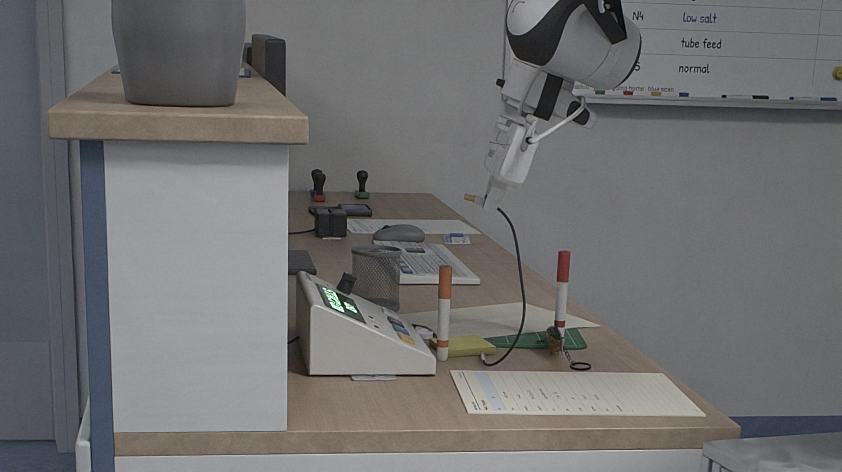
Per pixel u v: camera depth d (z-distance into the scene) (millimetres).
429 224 3204
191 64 1491
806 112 3906
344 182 3769
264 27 3612
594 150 3847
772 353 4119
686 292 4018
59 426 3894
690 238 3969
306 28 3629
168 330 1515
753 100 3780
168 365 1527
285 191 1487
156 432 1550
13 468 3772
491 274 2605
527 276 2598
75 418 3894
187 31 1475
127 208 1468
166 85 1498
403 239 2905
